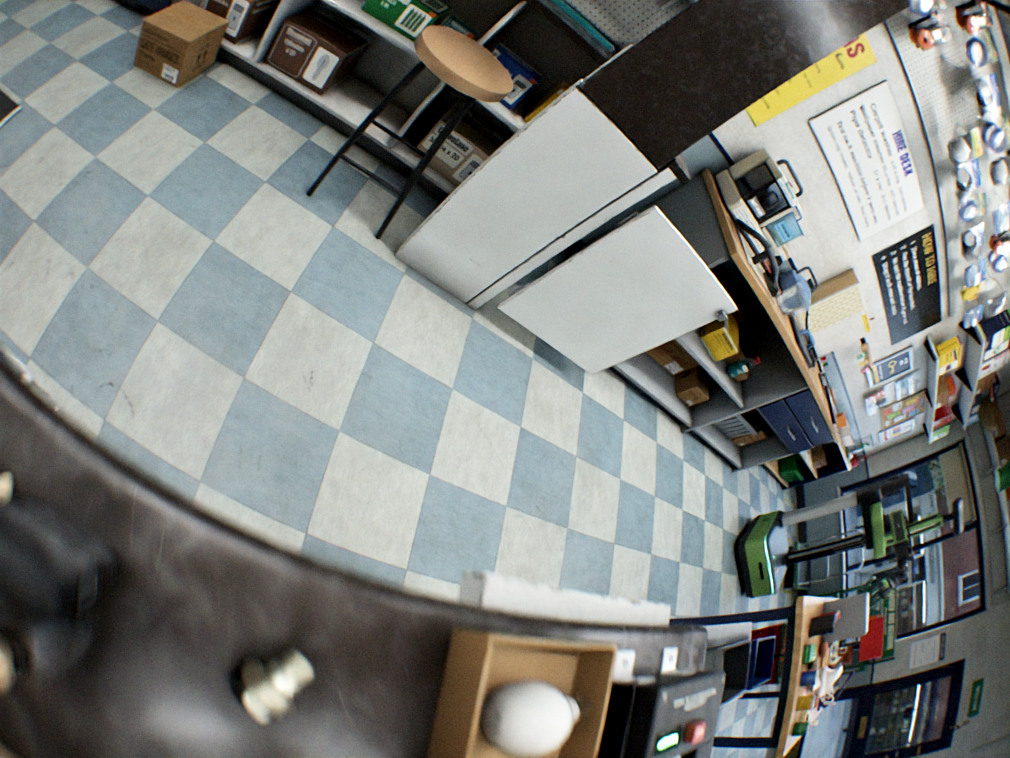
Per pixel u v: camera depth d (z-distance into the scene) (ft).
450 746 0.553
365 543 3.309
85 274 2.148
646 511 6.149
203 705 0.364
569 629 0.958
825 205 5.162
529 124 3.201
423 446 4.093
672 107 2.835
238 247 3.379
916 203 4.315
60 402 1.777
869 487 6.681
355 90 4.706
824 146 4.358
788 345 5.202
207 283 3.066
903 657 6.123
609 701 0.876
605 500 5.595
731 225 4.647
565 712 0.618
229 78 3.673
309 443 3.322
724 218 4.596
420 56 2.872
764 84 2.479
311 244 3.975
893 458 10.443
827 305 6.294
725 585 7.231
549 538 4.702
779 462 11.480
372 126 4.692
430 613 0.747
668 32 2.341
